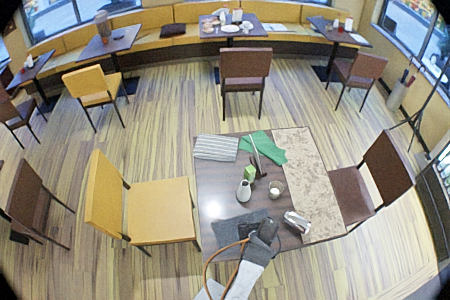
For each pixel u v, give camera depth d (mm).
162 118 2441
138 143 2241
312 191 1105
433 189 1587
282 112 2490
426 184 1686
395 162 1128
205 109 2512
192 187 1958
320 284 1442
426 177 1705
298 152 1248
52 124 2458
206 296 1414
